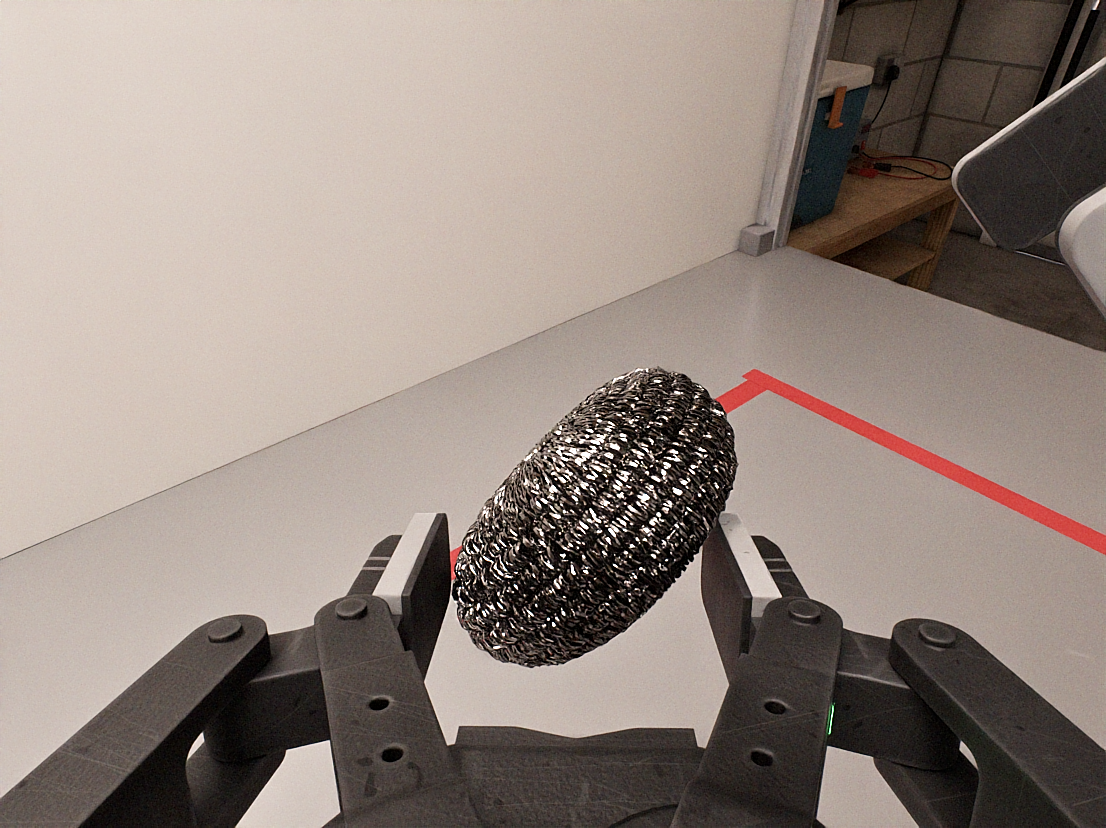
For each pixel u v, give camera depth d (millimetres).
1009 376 808
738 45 888
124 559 564
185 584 544
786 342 866
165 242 540
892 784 109
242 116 537
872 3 2417
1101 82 130
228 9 499
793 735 81
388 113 615
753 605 121
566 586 133
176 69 494
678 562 134
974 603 539
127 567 558
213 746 109
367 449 684
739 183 1026
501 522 141
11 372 509
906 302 961
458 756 86
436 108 644
